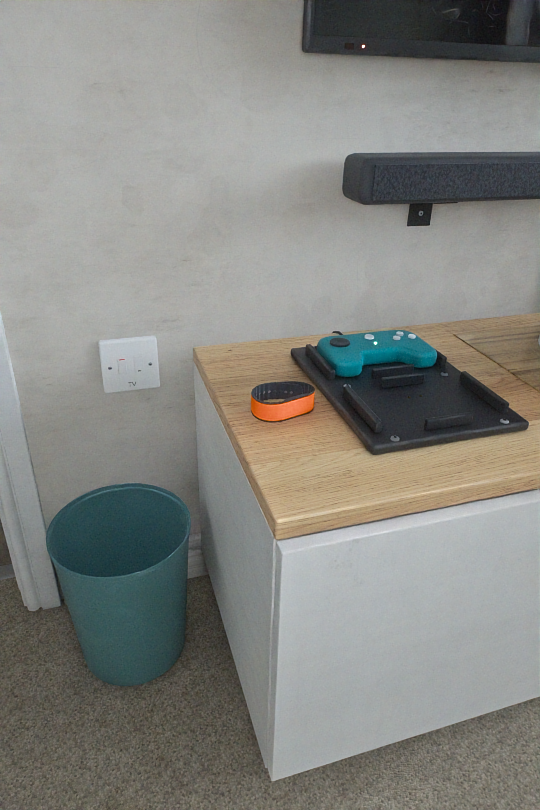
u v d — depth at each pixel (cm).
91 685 91.9
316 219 87.4
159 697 90.4
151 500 96.1
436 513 57.7
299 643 59.1
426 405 69.1
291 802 77.6
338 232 89.5
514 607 68.1
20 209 74.8
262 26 73.3
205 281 86.8
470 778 80.9
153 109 74.0
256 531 60.0
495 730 87.1
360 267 93.4
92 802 77.0
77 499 91.9
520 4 74.3
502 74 85.6
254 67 75.3
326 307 95.0
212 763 81.8
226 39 72.8
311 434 65.0
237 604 76.3
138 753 82.8
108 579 77.5
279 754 67.7
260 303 91.1
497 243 99.2
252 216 84.3
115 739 84.4
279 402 65.9
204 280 86.6
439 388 73.1
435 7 71.4
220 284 87.7
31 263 78.3
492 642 70.3
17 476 90.6
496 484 58.7
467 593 63.9
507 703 78.9
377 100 81.9
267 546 56.2
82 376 87.9
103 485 98.2
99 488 94.1
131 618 82.9
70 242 78.5
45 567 100.4
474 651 70.0
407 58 80.5
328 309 95.3
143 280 83.9
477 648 69.9
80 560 94.9
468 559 61.0
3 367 82.0
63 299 81.8
